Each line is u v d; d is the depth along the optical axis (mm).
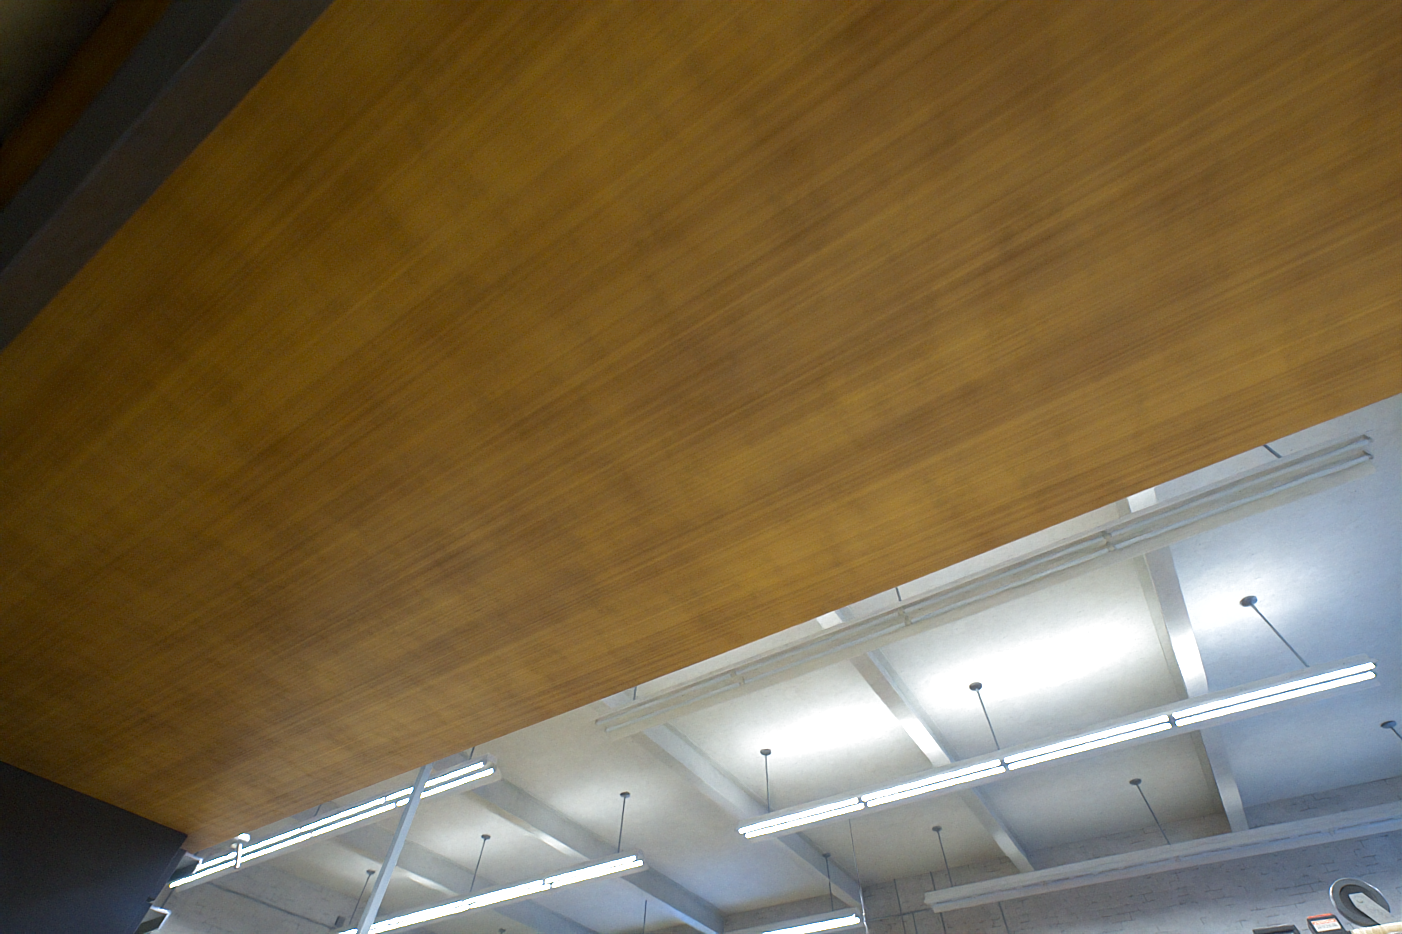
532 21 387
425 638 755
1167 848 5898
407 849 7670
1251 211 443
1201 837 6722
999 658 5269
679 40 391
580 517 632
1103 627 5004
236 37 338
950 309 492
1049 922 6924
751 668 4222
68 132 350
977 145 422
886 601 4870
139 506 637
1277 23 380
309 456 594
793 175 436
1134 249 461
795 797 6794
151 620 747
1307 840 5565
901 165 431
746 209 451
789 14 382
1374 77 395
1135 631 5025
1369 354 507
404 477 606
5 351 534
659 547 654
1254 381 523
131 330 519
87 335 523
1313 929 1641
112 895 993
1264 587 4690
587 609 715
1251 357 510
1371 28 380
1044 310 490
